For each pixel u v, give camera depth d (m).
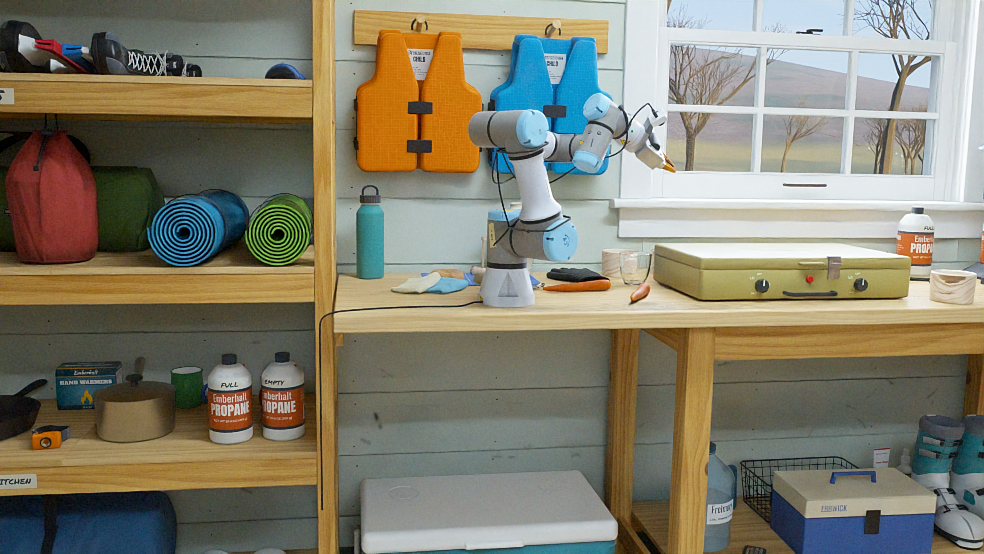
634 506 2.517
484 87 2.357
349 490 2.456
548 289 2.060
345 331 1.729
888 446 2.713
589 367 2.518
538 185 1.735
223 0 2.220
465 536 2.001
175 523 2.244
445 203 2.385
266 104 1.799
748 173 2.561
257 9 2.237
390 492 2.212
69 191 1.810
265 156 2.291
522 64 2.225
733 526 2.387
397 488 2.239
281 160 2.299
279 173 2.303
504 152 1.733
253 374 2.367
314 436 2.019
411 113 2.227
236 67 2.248
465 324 1.766
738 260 1.958
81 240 1.841
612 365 2.452
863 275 2.013
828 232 2.560
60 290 1.786
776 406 2.631
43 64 1.867
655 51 2.399
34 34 1.817
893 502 2.190
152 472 1.868
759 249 2.142
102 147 2.223
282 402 1.961
